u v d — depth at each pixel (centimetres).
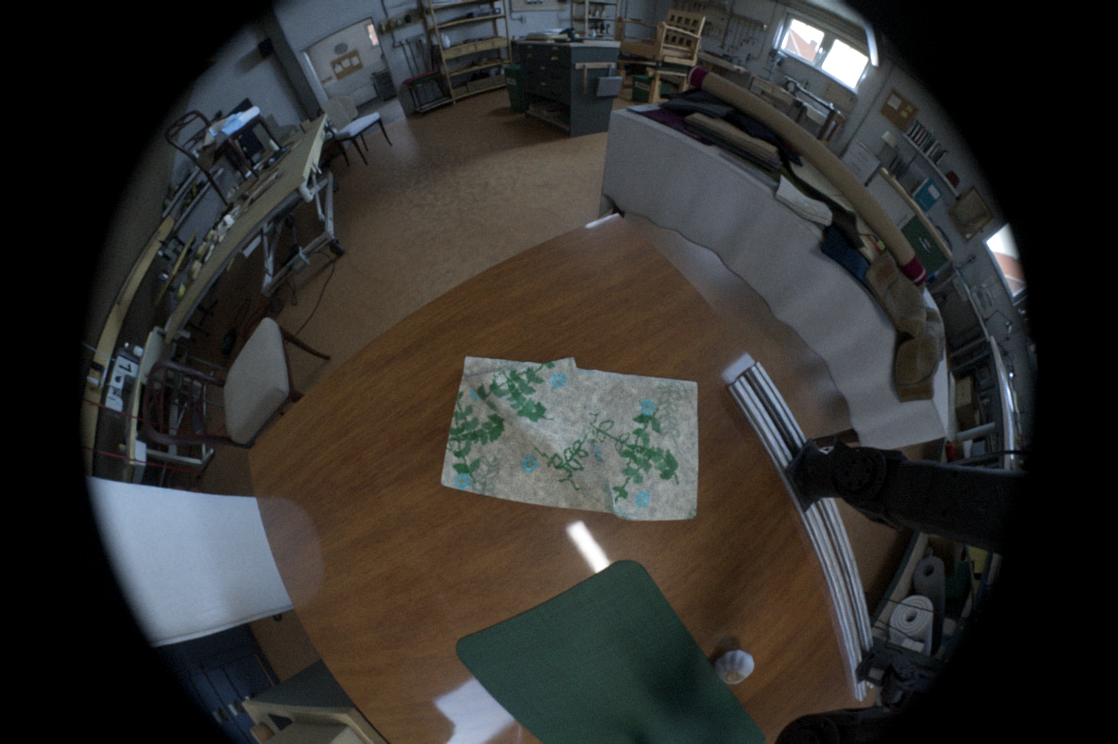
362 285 133.2
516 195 150.4
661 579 24.9
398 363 33.1
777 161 52.7
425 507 27.8
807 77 108.0
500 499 28.1
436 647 22.3
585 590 24.8
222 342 123.2
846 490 16.0
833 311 58.5
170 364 36.2
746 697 17.2
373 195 165.7
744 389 29.3
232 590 33.4
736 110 55.5
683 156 64.5
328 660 19.4
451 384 32.0
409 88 196.4
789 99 143.9
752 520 26.1
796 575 23.0
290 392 71.5
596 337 33.4
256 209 52.2
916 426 41.3
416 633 22.7
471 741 16.6
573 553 26.2
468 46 163.9
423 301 126.7
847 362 61.8
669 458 28.2
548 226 139.7
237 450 103.4
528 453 29.1
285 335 85.9
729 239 76.8
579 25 187.9
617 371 32.1
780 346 116.0
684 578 24.7
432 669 21.1
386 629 22.6
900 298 38.0
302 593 22.8
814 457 22.9
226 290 156.0
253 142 110.1
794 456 27.8
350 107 143.7
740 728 14.6
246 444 66.1
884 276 39.1
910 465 9.6
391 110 271.2
